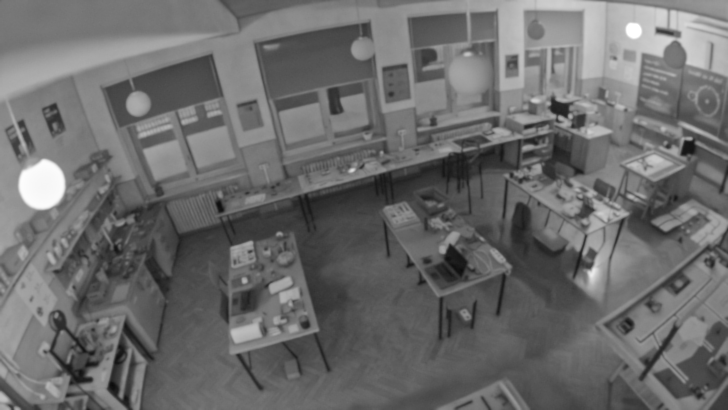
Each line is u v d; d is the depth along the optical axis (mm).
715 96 4086
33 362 2158
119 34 310
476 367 3024
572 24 5936
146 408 2939
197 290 4538
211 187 5600
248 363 3417
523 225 4614
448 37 5444
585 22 5939
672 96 5003
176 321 4047
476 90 1774
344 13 4793
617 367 2614
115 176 4862
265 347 3590
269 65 4897
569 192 4046
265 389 3122
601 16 5969
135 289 3555
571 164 5965
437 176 6406
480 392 2131
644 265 3600
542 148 6338
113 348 2774
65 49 204
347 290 4217
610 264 3767
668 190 4493
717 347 1776
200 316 4094
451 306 3181
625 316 2270
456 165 6285
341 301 4069
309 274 4568
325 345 3534
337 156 6012
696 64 4334
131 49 572
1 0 115
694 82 4451
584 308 3317
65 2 194
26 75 237
